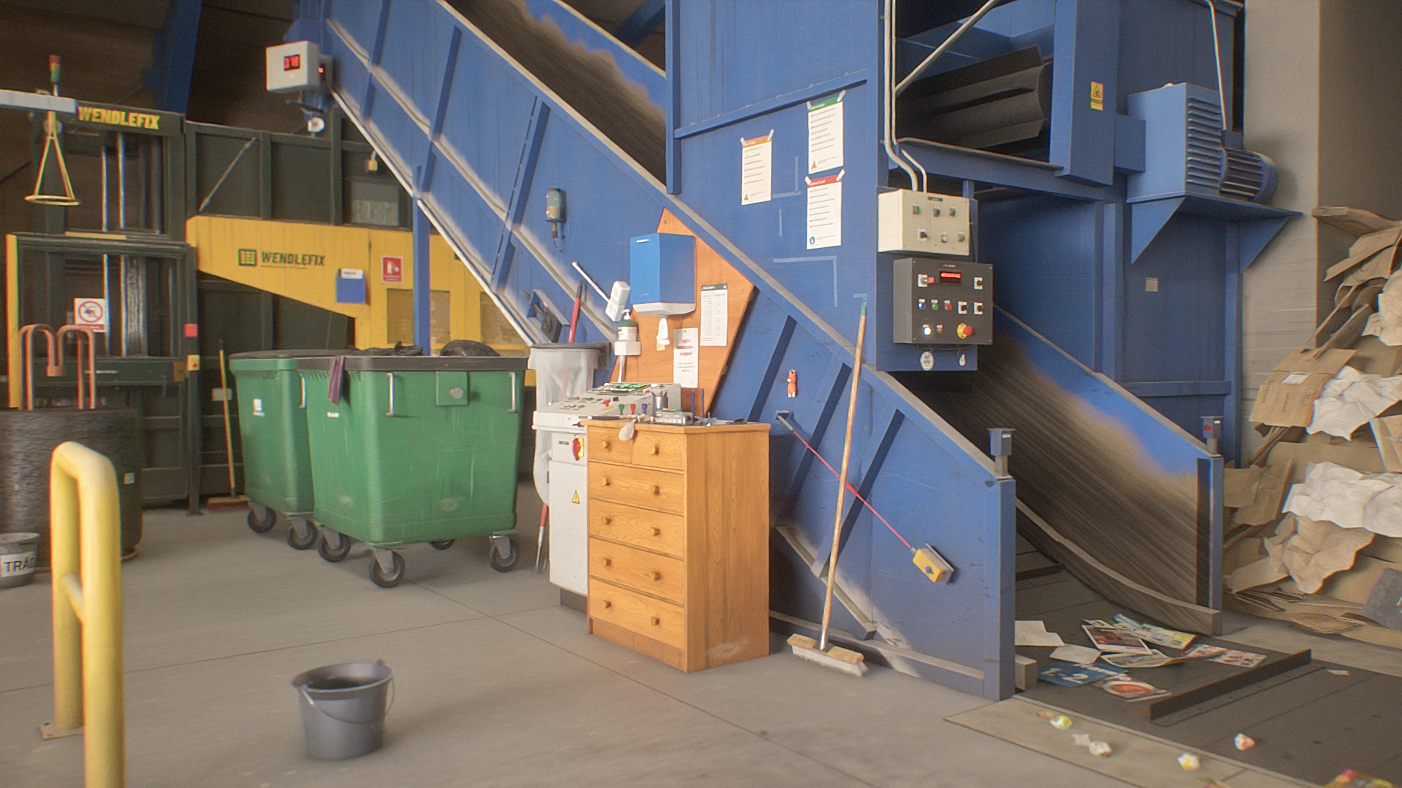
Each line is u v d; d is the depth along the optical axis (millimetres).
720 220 5142
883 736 3430
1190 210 5398
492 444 6026
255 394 7275
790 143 4716
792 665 4248
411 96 8419
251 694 3891
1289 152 5716
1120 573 4985
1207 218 5713
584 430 4877
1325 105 5644
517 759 3238
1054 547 5188
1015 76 5008
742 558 4290
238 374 7552
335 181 9683
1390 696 3791
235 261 8814
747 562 4306
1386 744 3312
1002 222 5532
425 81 8179
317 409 6301
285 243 9049
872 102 4228
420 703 3781
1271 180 5450
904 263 4178
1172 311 5524
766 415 4913
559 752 3296
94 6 11153
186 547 7083
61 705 3484
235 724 3564
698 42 5255
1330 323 5729
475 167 7463
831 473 4565
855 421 4441
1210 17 5692
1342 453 5148
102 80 11387
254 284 8907
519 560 6572
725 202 5107
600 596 4663
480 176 7399
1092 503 5098
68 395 8524
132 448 6611
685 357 5308
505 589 5716
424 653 4442
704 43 5215
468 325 10057
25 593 5649
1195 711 3615
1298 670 4096
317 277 9214
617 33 13274
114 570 2806
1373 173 6013
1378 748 3278
